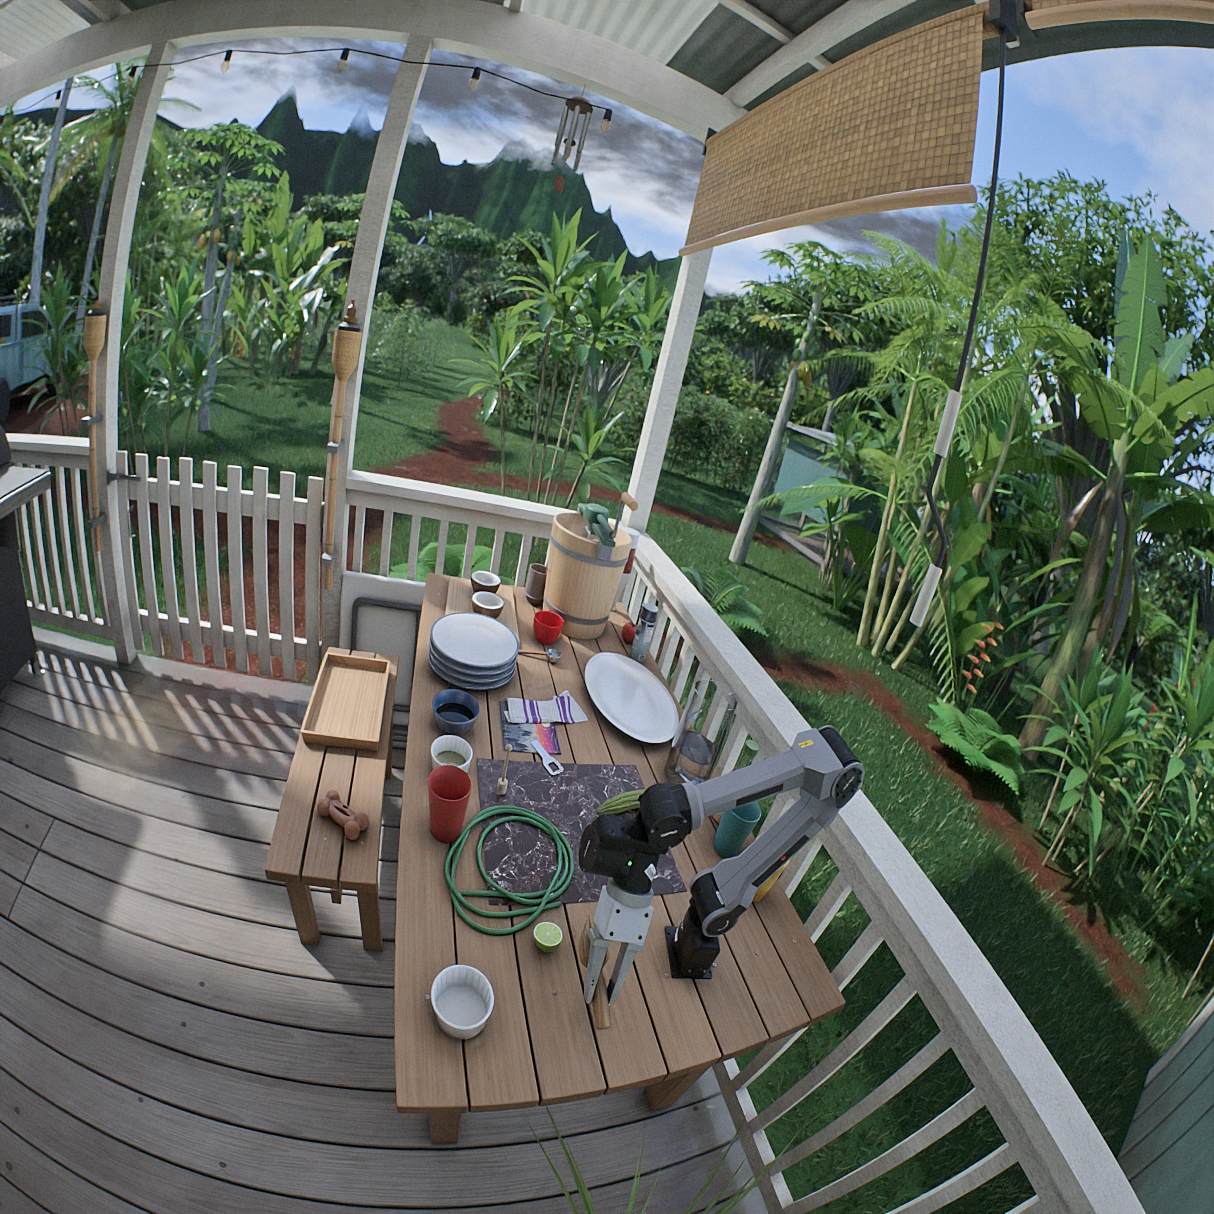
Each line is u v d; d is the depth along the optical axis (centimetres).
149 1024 68.9
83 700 136.7
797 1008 67.9
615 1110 101.7
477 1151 83.7
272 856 93.4
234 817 138.4
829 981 73.3
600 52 133.2
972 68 46.1
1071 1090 30.8
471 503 190.5
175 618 171.1
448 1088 47.2
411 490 181.7
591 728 124.4
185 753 148.5
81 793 107.6
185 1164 46.5
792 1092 81.3
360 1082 88.5
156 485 150.2
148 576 160.1
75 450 124.8
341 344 146.1
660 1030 62.0
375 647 197.9
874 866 74.6
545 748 112.5
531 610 170.9
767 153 113.9
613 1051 57.7
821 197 92.8
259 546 174.0
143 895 96.8
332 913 127.2
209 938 99.9
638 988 67.8
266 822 143.4
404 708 206.5
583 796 102.8
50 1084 33.8
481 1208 71.1
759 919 84.4
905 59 60.8
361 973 115.1
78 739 121.8
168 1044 68.4
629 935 59.9
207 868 117.9
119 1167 33.2
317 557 183.6
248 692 191.2
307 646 196.2
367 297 150.9
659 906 83.0
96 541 137.8
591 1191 80.7
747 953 77.1
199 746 154.8
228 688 187.3
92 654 158.6
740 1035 62.8
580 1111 99.8
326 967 111.9
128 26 60.1
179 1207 36.5
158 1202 33.7
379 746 137.2
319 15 97.8
